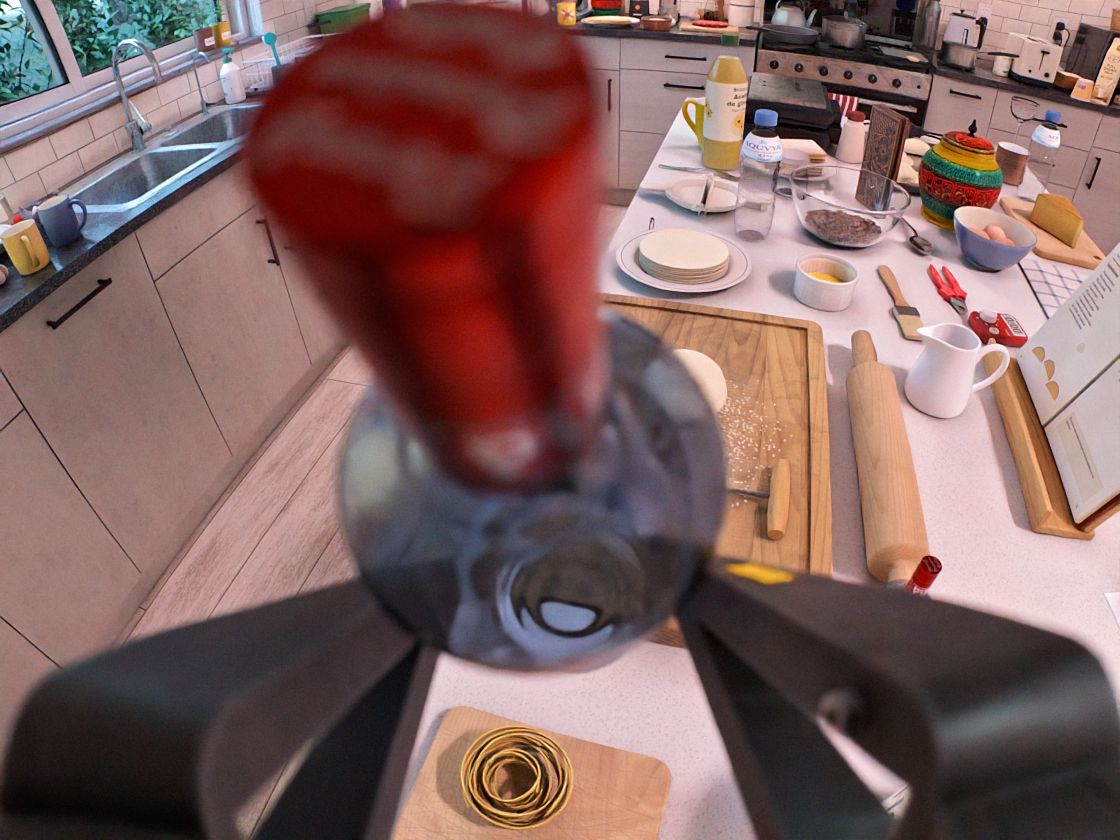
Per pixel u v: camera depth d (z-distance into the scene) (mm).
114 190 1557
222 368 1660
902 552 498
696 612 100
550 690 472
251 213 1652
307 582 1584
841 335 812
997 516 579
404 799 405
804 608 69
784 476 566
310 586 1575
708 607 94
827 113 1271
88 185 1467
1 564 1021
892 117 981
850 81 2452
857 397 656
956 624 56
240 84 1955
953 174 988
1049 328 692
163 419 1466
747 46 2502
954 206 1020
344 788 73
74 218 1162
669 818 395
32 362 1057
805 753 78
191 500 1604
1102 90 2125
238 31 2145
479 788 387
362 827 68
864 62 2426
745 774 79
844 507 598
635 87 2759
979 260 937
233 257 1620
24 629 1078
